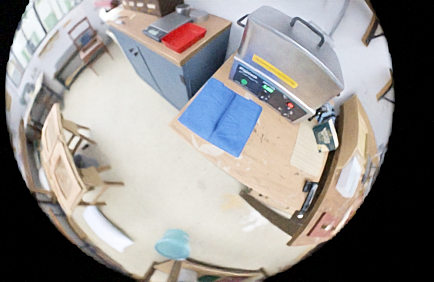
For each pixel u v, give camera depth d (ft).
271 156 0.965
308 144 0.958
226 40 2.008
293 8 0.961
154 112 4.136
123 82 4.773
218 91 1.260
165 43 1.336
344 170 0.488
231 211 2.536
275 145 1.013
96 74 4.903
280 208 1.962
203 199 2.796
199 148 1.038
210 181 3.081
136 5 1.915
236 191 2.878
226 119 1.129
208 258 1.352
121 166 3.182
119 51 5.818
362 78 0.536
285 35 0.600
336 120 1.130
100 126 3.817
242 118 1.130
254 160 0.963
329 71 0.482
